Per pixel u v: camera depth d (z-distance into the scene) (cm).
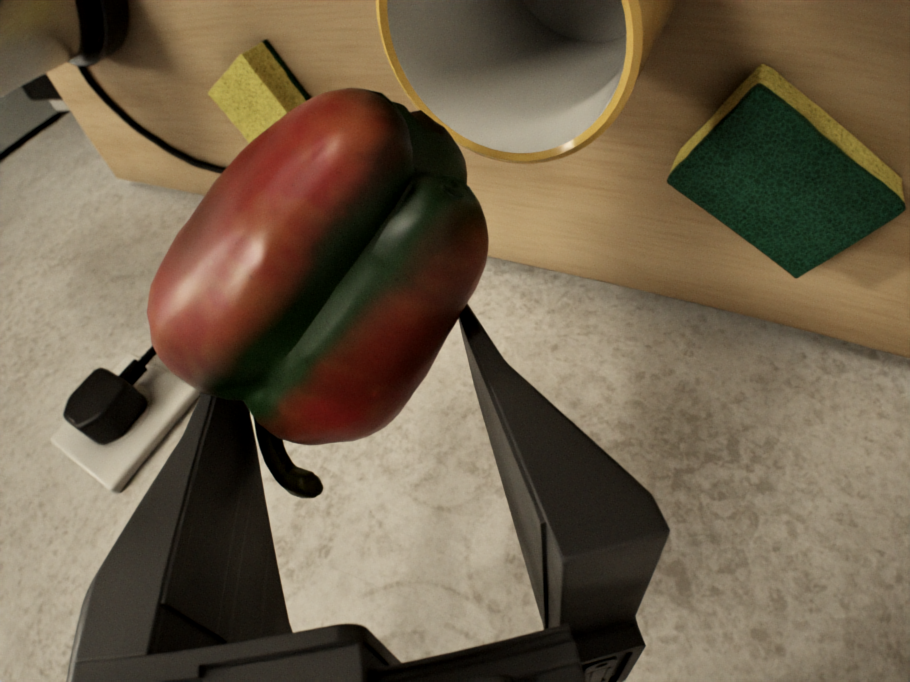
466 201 11.2
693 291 28.8
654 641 20.3
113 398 29.8
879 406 24.8
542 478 9.7
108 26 31.6
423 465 27.5
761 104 17.5
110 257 46.9
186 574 9.9
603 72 17.8
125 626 8.6
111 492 29.6
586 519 9.0
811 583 20.4
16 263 50.4
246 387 12.1
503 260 36.9
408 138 10.4
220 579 11.1
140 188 55.2
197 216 11.0
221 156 41.3
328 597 23.8
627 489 9.3
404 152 10.1
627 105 22.5
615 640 11.7
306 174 9.6
